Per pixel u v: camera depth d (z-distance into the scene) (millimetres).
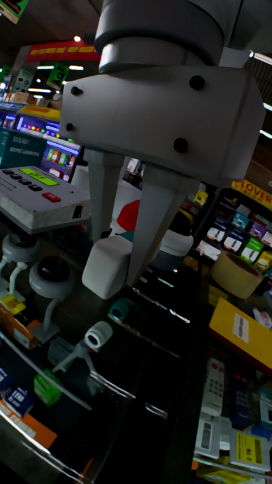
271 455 68
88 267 150
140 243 131
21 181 234
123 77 75
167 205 105
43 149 483
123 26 51
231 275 301
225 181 80
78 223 277
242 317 235
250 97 52
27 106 1752
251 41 60
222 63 205
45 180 270
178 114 67
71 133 116
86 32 66
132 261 144
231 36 66
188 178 92
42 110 1678
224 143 60
